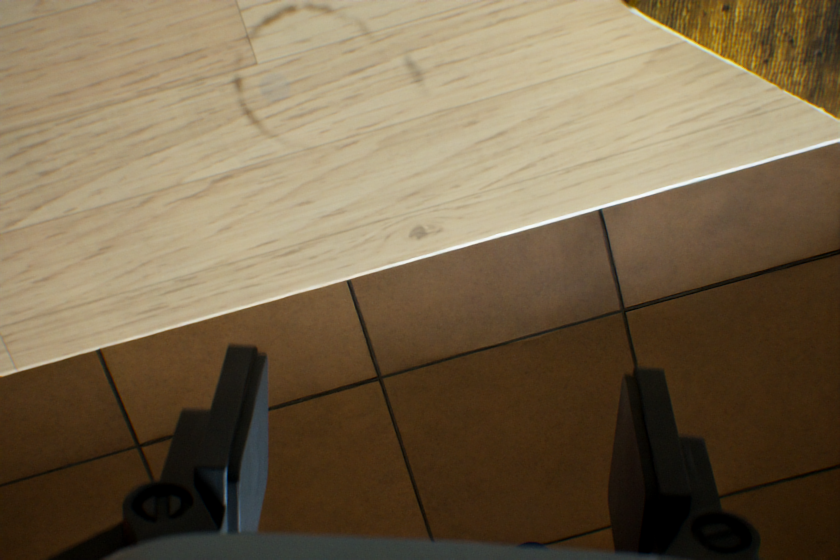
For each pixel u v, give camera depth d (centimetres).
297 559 19.6
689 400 178.4
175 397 171.1
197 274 64.4
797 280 172.5
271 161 62.4
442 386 174.1
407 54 61.0
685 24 51.1
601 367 175.1
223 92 60.9
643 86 62.6
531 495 182.2
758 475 184.2
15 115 60.5
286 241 64.1
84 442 172.5
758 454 182.8
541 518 183.9
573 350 173.7
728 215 167.9
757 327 174.8
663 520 23.6
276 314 167.7
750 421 180.5
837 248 171.2
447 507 181.8
